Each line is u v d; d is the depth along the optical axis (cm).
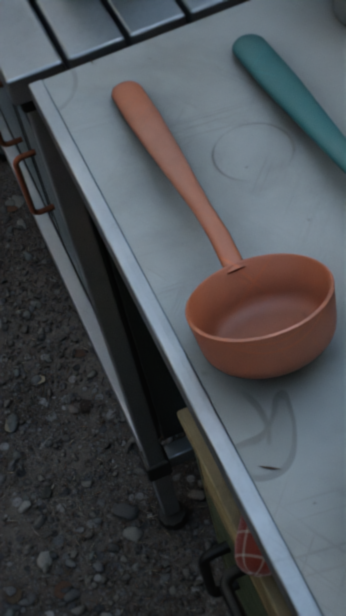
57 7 85.5
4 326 170.6
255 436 59.6
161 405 128.7
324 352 62.3
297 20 80.4
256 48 77.1
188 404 62.1
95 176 73.6
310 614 53.0
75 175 73.9
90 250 101.3
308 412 60.0
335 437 58.8
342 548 54.9
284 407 60.4
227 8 83.7
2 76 81.6
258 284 64.0
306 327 57.0
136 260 68.5
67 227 98.4
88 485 151.4
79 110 77.9
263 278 63.9
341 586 53.7
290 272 63.1
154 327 65.0
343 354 62.0
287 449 58.8
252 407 60.7
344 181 70.0
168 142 71.4
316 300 62.6
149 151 71.6
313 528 55.8
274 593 95.7
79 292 151.1
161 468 132.7
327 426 59.3
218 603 138.3
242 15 81.7
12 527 149.2
